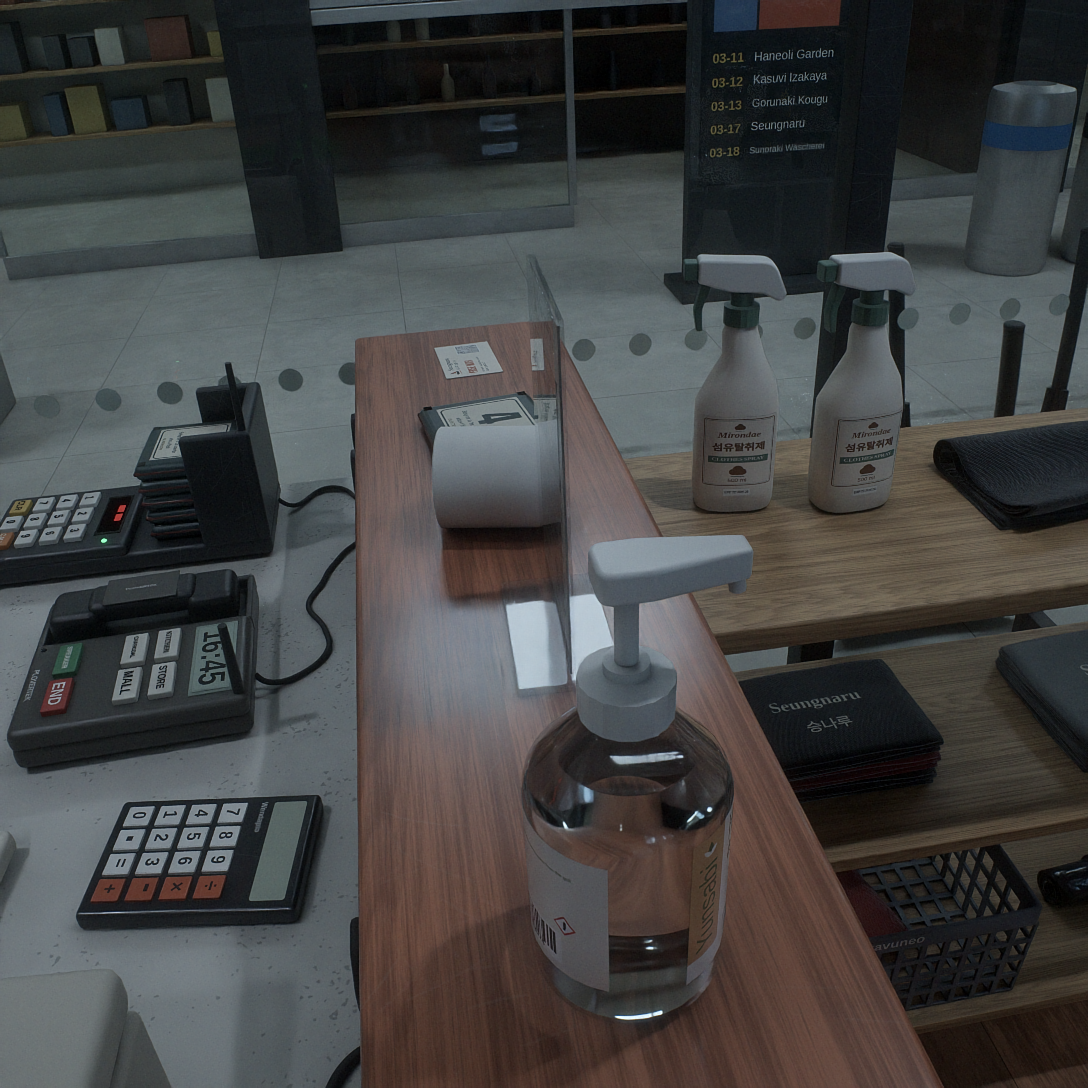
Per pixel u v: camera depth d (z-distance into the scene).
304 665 0.850
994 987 1.322
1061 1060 1.459
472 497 0.671
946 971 1.282
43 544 0.975
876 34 1.059
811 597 0.935
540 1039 0.383
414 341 1.044
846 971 0.401
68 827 0.703
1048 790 1.169
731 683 0.557
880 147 1.122
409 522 0.725
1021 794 1.166
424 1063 0.376
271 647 0.874
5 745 0.780
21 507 1.033
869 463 1.029
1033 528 1.019
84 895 0.635
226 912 0.621
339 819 0.700
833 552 0.998
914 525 1.035
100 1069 0.414
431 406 0.899
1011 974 1.312
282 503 1.073
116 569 0.980
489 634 0.606
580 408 0.880
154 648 0.813
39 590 0.969
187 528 0.987
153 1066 0.477
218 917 0.622
